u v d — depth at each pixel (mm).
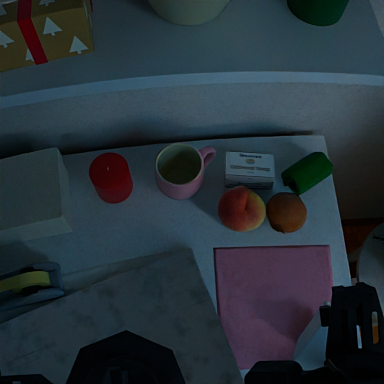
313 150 827
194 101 679
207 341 730
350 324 393
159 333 715
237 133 820
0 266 683
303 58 372
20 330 665
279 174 807
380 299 1174
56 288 671
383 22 527
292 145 819
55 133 679
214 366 728
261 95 694
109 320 699
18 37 279
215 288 759
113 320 701
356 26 390
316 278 799
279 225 743
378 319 397
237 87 658
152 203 751
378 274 1181
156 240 746
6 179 615
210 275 759
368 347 402
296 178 756
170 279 728
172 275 729
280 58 367
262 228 788
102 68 331
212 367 727
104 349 684
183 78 352
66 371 675
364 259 1177
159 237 748
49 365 670
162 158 702
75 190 724
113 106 643
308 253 801
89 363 677
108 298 703
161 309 719
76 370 671
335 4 349
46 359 670
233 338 756
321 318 434
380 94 731
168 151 695
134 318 709
